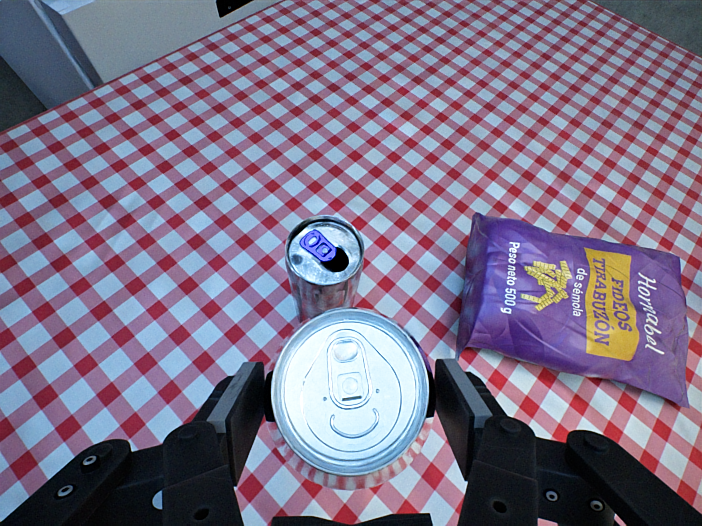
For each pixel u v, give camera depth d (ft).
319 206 1.272
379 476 0.365
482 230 1.078
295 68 1.590
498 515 0.192
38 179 1.216
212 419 0.307
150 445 0.901
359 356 0.397
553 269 1.008
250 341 1.039
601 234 1.332
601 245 1.095
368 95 1.555
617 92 1.726
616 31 1.970
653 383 1.017
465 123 1.532
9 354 0.965
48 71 2.472
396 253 1.215
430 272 1.194
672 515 0.208
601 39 1.921
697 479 0.983
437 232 1.269
